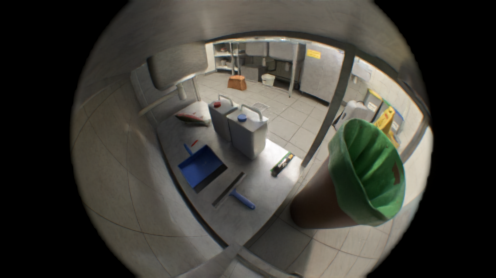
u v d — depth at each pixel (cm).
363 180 31.8
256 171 63.4
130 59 15.3
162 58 40.6
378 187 22.0
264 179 59.8
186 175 60.0
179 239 18.7
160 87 50.3
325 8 5.1
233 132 65.0
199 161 67.6
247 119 58.0
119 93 27.5
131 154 25.7
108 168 9.6
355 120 28.9
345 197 16.5
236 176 61.3
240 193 54.3
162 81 48.6
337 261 23.9
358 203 12.7
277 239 48.7
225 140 80.6
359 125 29.8
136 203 14.1
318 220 30.5
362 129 30.1
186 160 62.7
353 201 14.1
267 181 58.9
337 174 20.9
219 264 11.3
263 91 184.5
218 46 252.9
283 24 20.8
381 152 24.8
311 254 36.3
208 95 181.3
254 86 201.5
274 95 173.6
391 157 18.9
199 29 21.0
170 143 78.7
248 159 69.3
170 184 52.2
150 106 64.8
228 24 21.8
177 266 7.8
